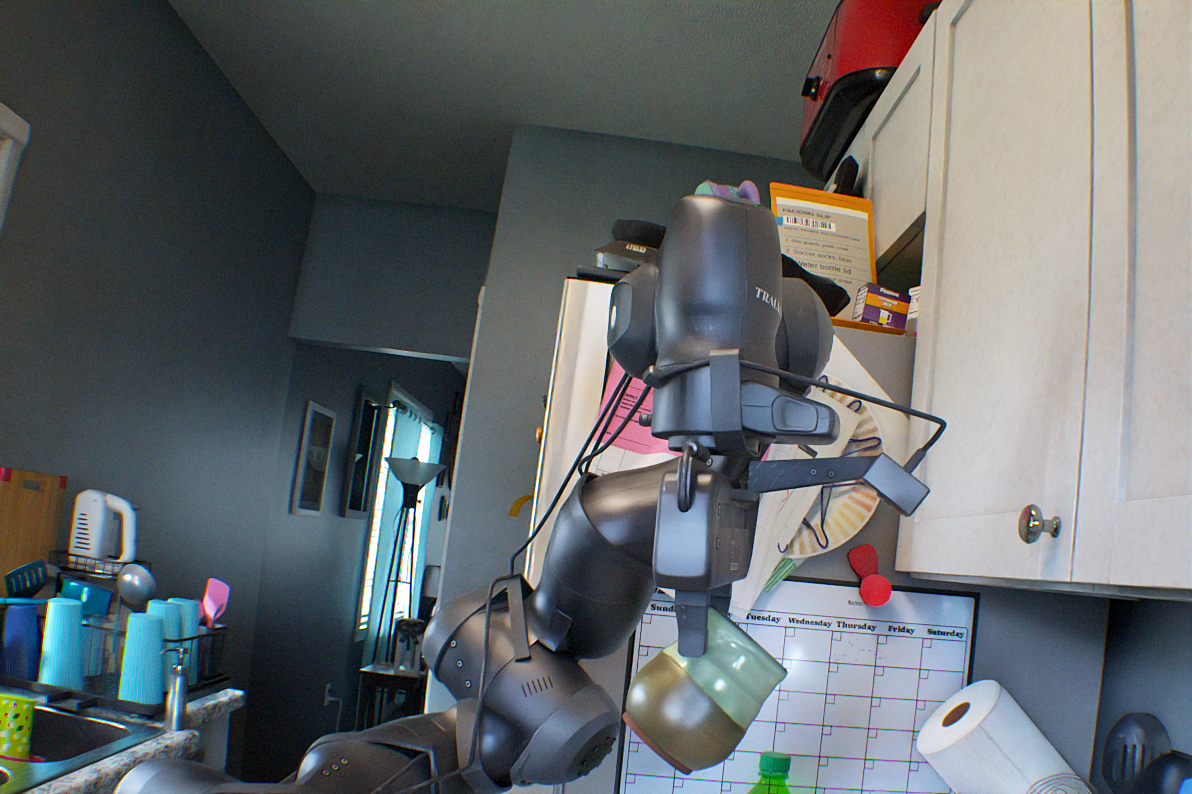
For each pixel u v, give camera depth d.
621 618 0.899
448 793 0.826
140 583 1.920
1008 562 0.818
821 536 1.145
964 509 0.965
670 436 0.678
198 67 2.518
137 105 2.222
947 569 0.969
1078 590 0.724
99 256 2.183
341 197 3.783
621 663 1.118
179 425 2.814
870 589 1.136
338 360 4.464
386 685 4.697
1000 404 0.903
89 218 2.101
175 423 2.783
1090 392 0.703
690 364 0.646
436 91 2.763
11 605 1.671
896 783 1.134
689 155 2.994
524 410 2.873
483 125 2.991
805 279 1.186
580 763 0.867
